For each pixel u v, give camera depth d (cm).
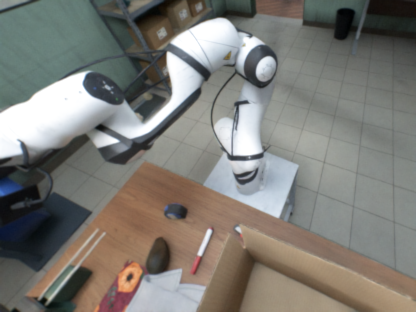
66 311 62.5
